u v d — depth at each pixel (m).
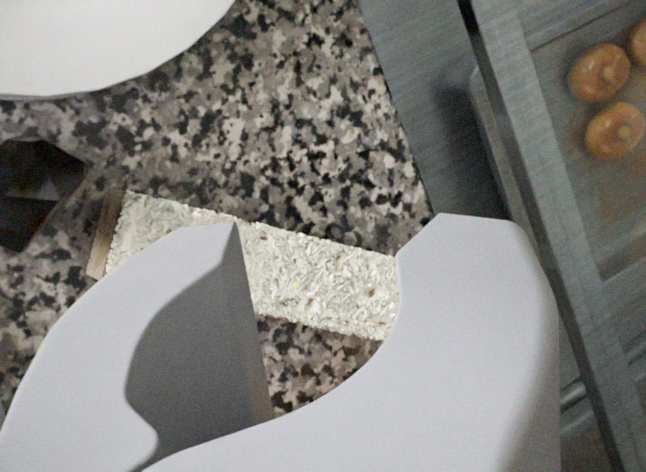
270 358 0.545
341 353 0.565
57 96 0.443
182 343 0.189
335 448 0.145
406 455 0.142
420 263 0.189
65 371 0.167
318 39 0.538
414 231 0.577
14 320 0.483
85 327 0.178
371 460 0.142
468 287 0.178
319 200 0.548
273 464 0.144
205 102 0.514
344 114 0.550
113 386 0.162
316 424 0.150
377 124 0.559
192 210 0.485
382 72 0.558
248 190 0.529
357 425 0.149
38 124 0.478
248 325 0.225
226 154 0.522
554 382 0.163
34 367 0.169
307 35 0.535
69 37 0.429
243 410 0.213
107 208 0.489
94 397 0.161
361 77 0.552
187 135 0.511
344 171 0.553
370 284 0.533
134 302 0.185
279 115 0.533
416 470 0.140
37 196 0.416
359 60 0.550
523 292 0.176
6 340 0.482
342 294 0.527
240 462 0.145
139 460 0.148
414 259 0.191
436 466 0.140
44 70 0.424
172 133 0.508
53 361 0.170
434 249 0.195
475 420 0.147
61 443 0.153
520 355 0.158
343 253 0.526
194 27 0.451
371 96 0.556
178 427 0.190
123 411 0.157
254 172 0.530
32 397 0.163
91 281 0.498
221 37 0.514
